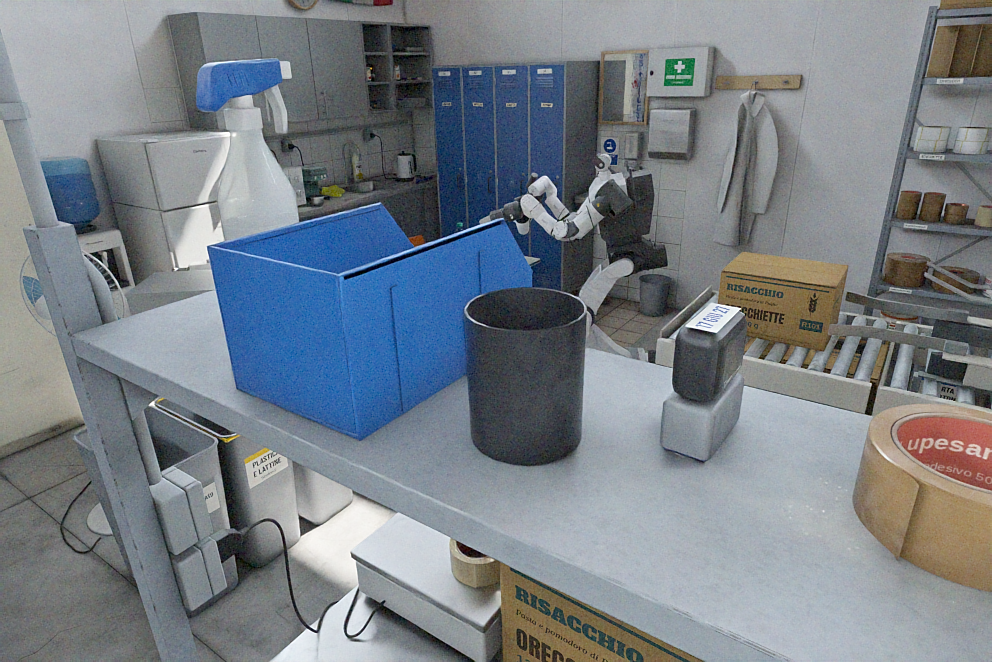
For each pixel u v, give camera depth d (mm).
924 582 314
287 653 1056
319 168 4439
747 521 360
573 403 412
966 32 3216
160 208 3474
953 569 311
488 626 975
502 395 398
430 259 471
